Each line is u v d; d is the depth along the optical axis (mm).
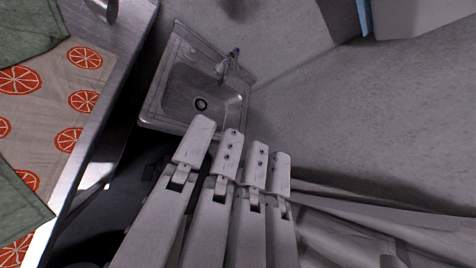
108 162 690
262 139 577
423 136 243
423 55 271
